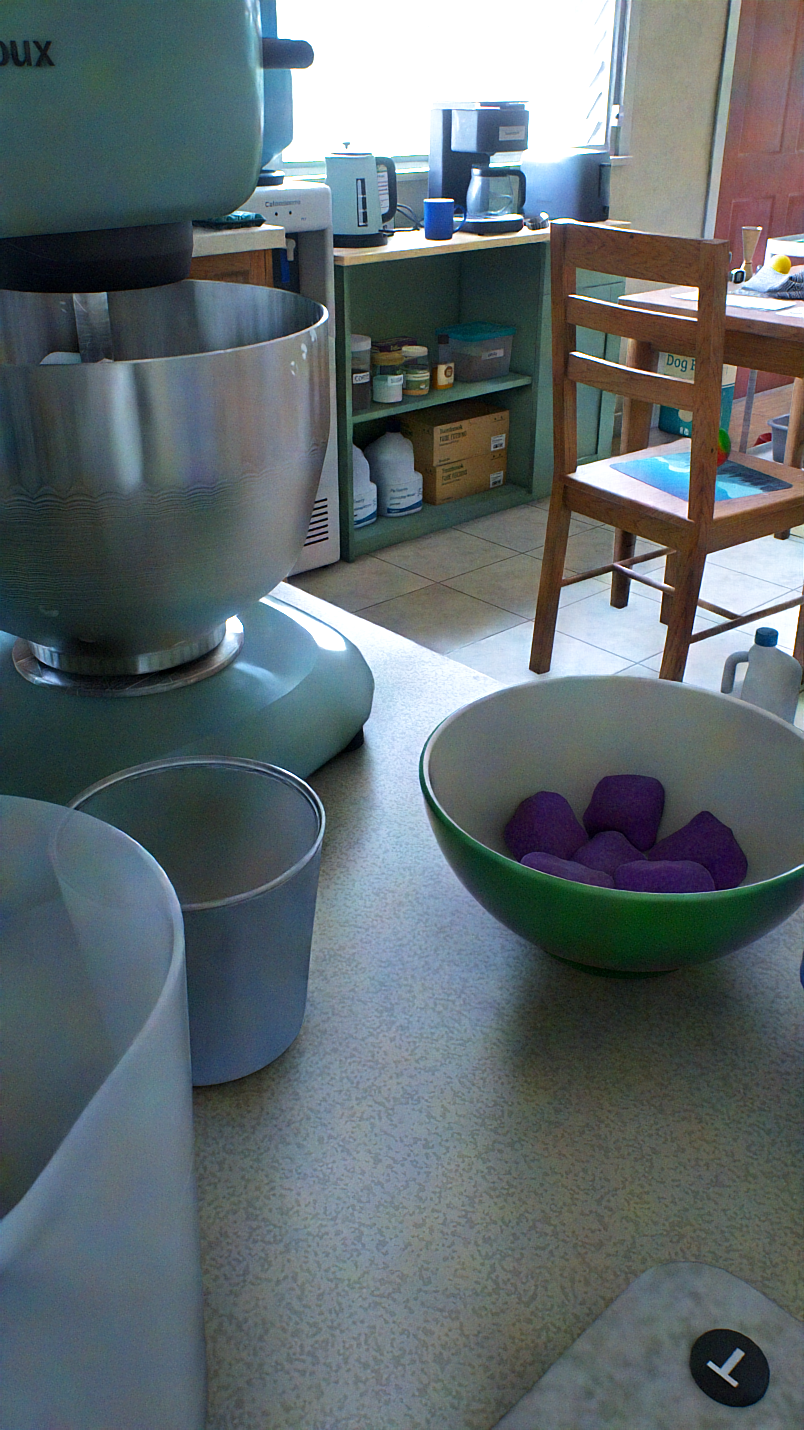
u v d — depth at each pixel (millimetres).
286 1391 290
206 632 541
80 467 437
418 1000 412
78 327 505
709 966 428
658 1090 376
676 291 2753
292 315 561
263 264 2468
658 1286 295
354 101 3188
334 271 2953
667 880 401
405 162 3357
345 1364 296
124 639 499
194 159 450
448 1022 403
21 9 388
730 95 4202
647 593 3109
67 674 543
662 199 4150
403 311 3513
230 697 533
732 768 469
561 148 3755
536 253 3375
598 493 2424
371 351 3409
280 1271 319
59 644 509
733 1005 410
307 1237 328
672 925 361
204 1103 371
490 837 459
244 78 456
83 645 507
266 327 579
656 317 2135
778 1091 376
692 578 2280
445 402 3331
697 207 4295
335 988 417
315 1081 379
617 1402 270
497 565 3282
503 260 3472
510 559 3323
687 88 4035
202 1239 328
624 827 448
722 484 2435
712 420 2136
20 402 425
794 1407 269
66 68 404
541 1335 303
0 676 551
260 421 464
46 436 431
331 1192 342
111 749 492
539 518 3628
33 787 466
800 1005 410
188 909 331
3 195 407
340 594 3098
